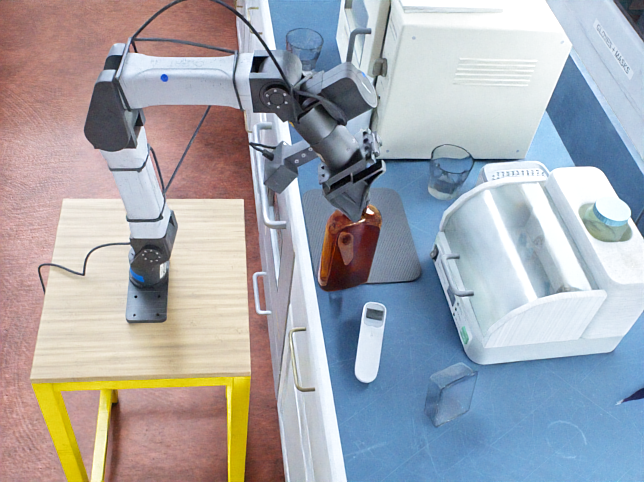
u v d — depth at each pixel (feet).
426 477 3.459
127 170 3.576
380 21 4.424
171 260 4.460
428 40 4.212
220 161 8.861
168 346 4.053
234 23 10.891
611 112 4.730
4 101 9.151
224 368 3.999
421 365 3.875
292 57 3.236
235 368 4.007
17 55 9.798
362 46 5.091
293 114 3.216
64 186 8.298
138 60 3.228
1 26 10.192
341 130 3.391
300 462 4.930
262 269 7.315
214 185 8.577
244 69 3.156
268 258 6.661
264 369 6.997
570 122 5.164
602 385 3.919
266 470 6.329
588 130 4.932
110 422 6.463
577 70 5.047
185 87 3.200
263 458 6.399
